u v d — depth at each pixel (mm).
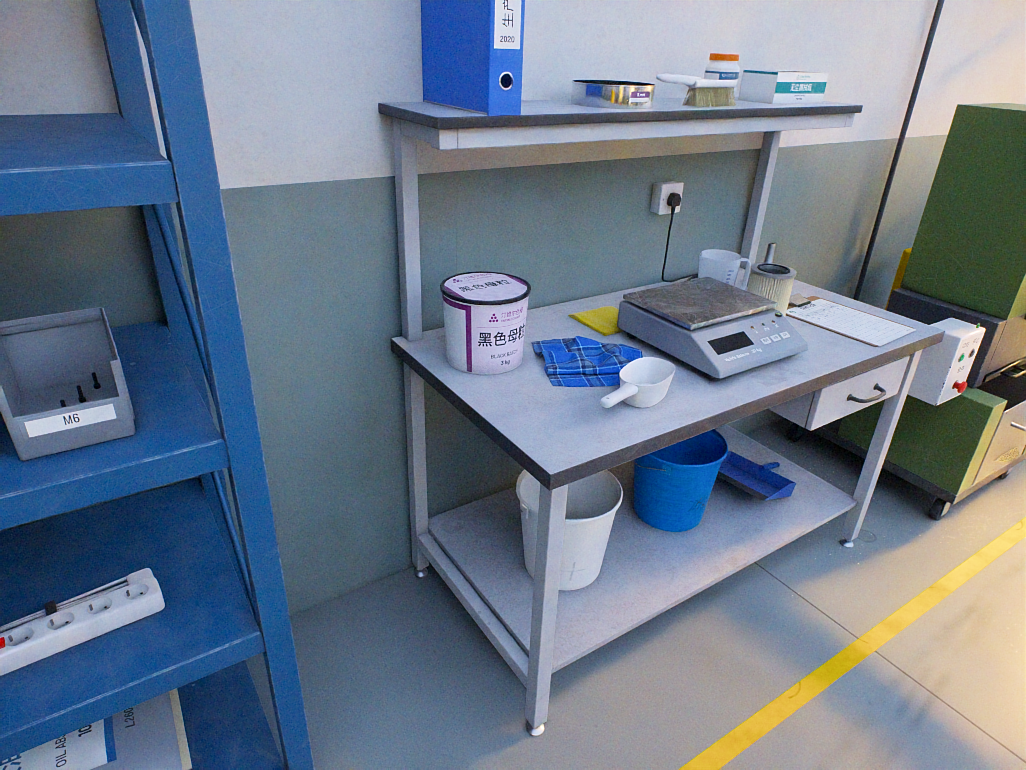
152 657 1128
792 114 1811
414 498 1932
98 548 1354
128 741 1339
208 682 1558
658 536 2007
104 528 1408
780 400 1559
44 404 1063
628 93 1539
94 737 1335
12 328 1049
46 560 1319
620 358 1601
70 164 773
